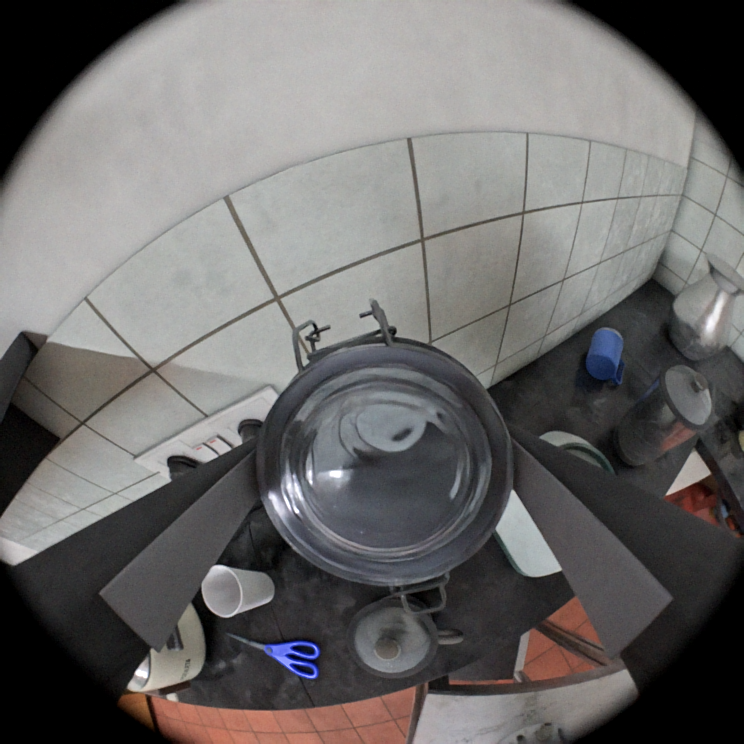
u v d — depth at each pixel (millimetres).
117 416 214
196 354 221
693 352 391
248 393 284
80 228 99
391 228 217
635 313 572
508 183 217
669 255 527
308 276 220
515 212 248
